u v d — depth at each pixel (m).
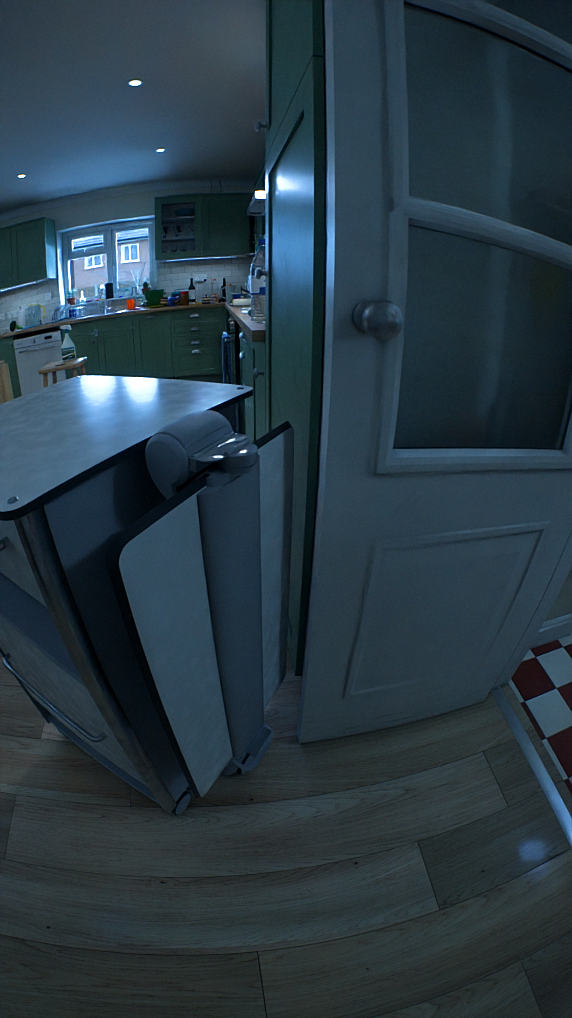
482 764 0.851
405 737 0.963
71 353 2.529
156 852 0.680
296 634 0.937
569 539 0.765
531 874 0.550
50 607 0.372
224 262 4.008
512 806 0.722
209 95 1.559
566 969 0.333
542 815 0.676
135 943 0.477
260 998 0.393
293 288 0.722
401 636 0.769
